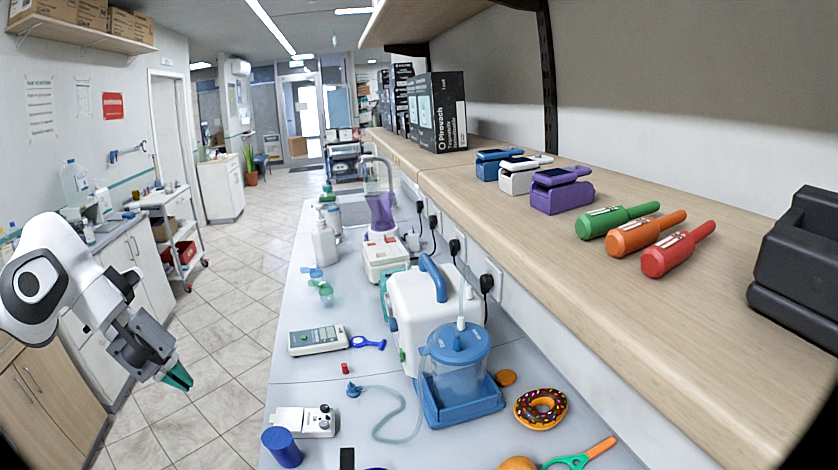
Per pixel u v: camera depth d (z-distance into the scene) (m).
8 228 0.852
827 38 0.102
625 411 0.290
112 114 2.114
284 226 4.008
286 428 0.393
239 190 4.467
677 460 0.173
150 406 1.081
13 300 0.161
